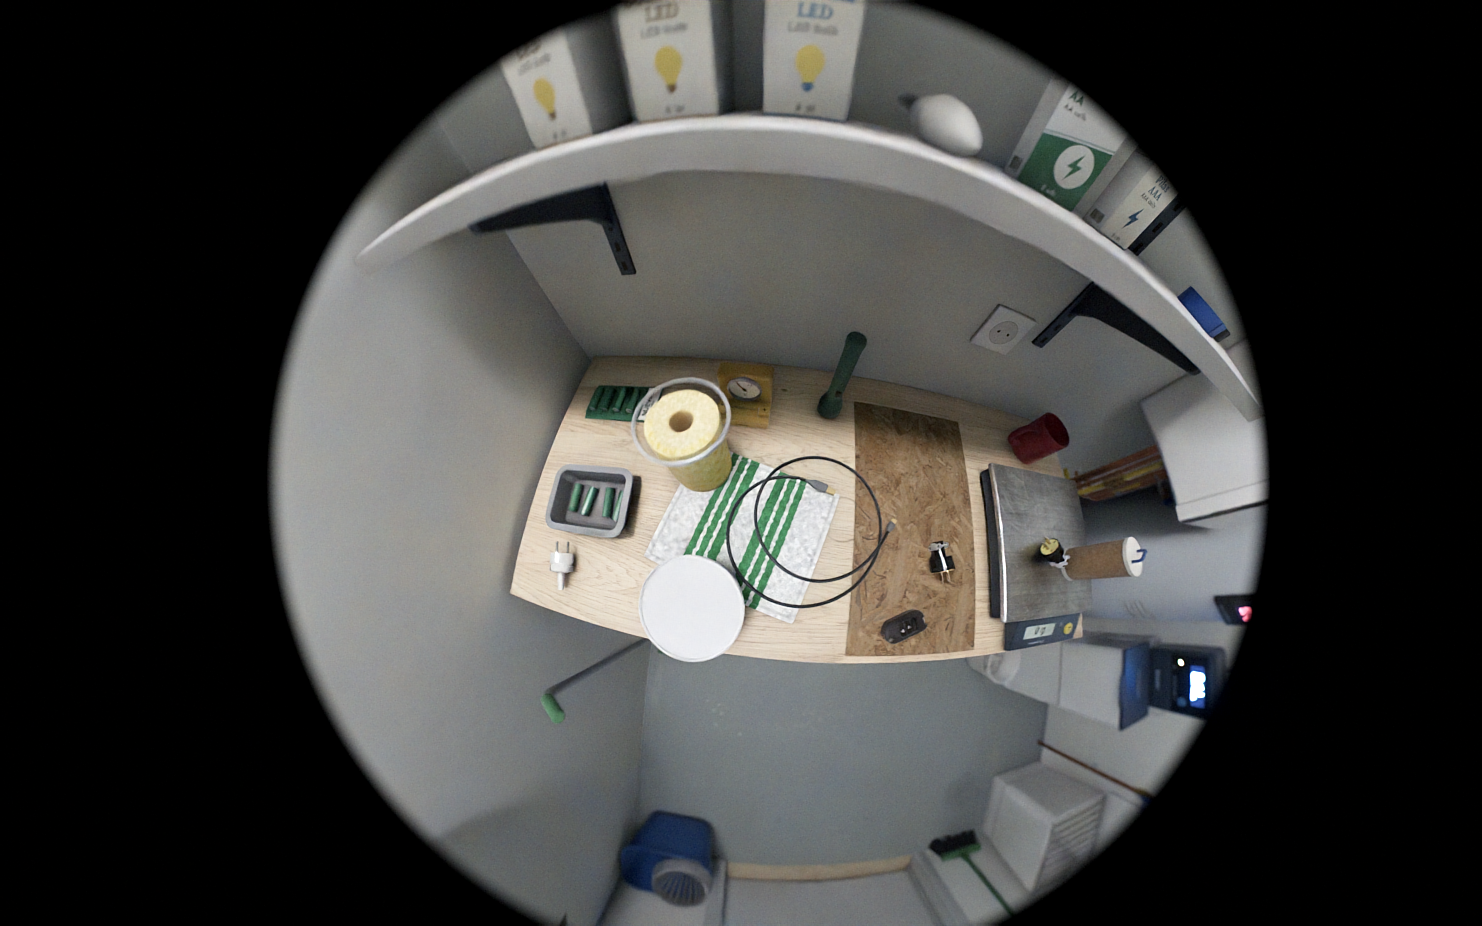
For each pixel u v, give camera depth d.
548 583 0.354
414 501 0.199
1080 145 0.063
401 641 0.163
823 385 0.495
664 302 0.388
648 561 0.378
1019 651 0.893
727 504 0.408
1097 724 0.627
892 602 0.368
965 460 0.456
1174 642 0.444
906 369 0.470
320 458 0.092
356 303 0.096
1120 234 0.095
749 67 0.106
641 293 0.370
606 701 0.666
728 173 0.205
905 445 0.458
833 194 0.218
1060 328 0.279
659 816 0.732
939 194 0.087
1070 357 0.323
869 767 0.890
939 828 0.728
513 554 0.374
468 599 0.275
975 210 0.088
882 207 0.221
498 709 0.289
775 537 0.394
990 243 0.220
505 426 0.339
